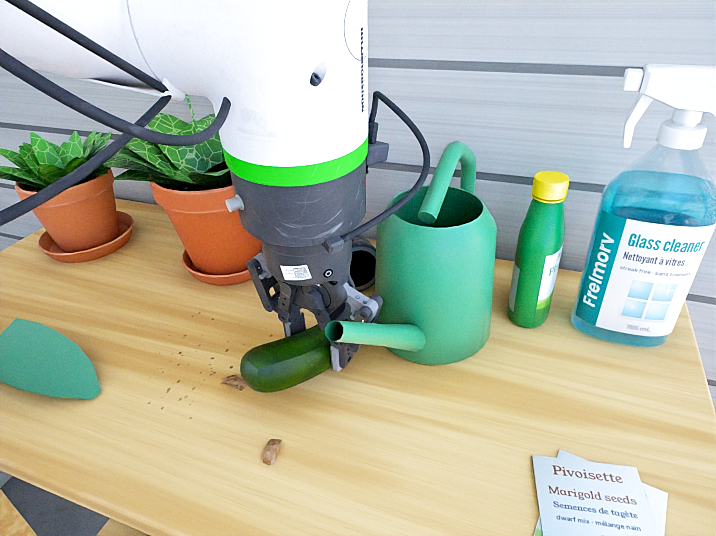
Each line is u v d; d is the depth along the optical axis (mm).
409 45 559
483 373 484
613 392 458
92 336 557
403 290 460
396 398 463
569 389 463
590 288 492
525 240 484
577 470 389
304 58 268
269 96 279
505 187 609
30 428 452
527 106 549
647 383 465
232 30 260
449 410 449
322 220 339
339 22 267
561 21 494
